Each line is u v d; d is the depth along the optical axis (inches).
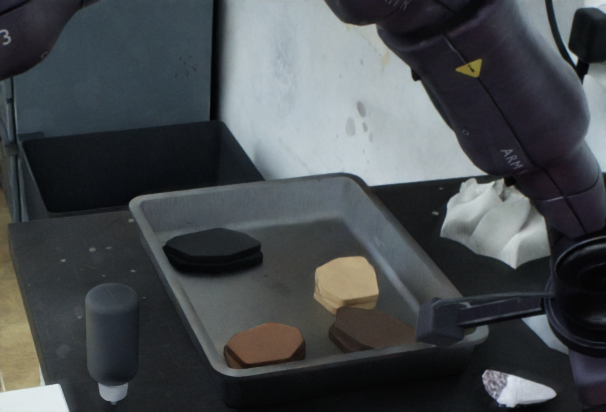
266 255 40.85
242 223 42.25
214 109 94.84
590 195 23.02
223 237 40.55
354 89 65.85
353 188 42.16
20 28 16.19
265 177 84.22
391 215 40.19
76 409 34.52
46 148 82.18
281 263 40.45
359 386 34.97
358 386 34.96
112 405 34.67
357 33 64.25
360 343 35.82
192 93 90.34
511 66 19.64
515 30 19.16
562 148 21.23
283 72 77.19
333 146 70.31
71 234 42.20
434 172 57.49
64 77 87.35
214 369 33.41
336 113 69.06
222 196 41.57
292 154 77.79
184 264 39.85
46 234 42.19
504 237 40.90
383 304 38.55
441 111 22.28
